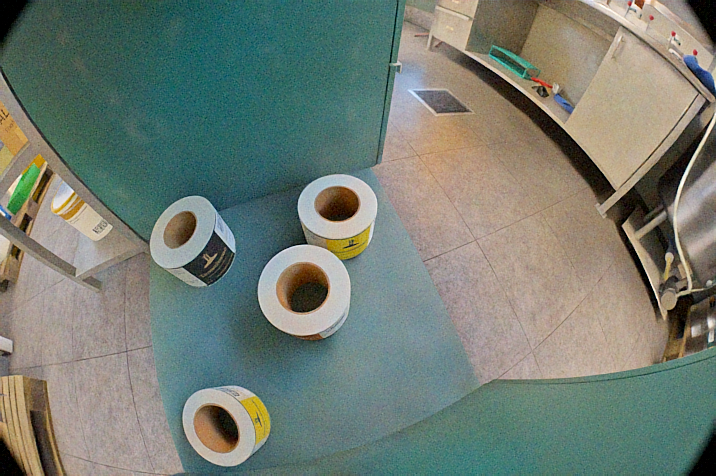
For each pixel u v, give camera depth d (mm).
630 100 446
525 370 503
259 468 258
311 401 331
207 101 284
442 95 1187
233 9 184
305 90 344
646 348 466
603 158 713
